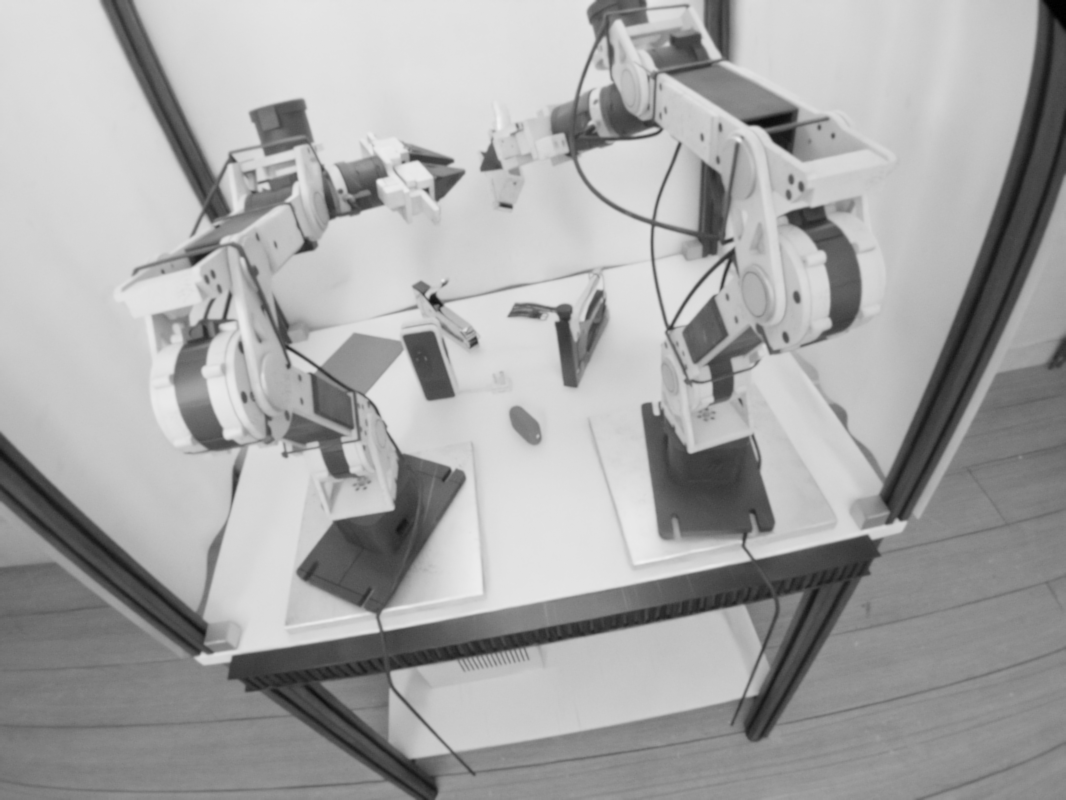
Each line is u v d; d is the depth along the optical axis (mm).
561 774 1296
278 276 1029
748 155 343
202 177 846
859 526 621
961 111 423
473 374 928
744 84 416
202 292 350
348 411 551
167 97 760
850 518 636
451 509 720
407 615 646
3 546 1932
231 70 781
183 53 756
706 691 1159
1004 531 1497
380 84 829
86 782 1413
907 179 525
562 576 649
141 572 555
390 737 1197
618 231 1037
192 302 349
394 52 797
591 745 1331
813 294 350
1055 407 1751
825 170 315
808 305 353
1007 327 436
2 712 1591
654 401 818
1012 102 371
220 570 733
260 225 427
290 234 480
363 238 992
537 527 701
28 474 439
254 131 846
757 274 376
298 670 624
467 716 1206
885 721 1238
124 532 594
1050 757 1074
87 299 599
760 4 705
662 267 1055
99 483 569
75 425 554
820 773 1193
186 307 414
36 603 1892
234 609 687
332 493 651
